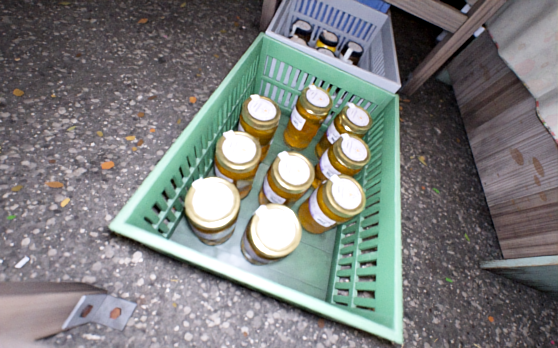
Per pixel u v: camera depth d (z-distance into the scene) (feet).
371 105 1.419
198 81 1.706
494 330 1.321
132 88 1.512
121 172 1.214
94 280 0.957
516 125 1.631
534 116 1.536
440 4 1.726
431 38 3.472
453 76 2.493
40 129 1.216
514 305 1.444
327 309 0.637
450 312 1.306
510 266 1.358
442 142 2.147
